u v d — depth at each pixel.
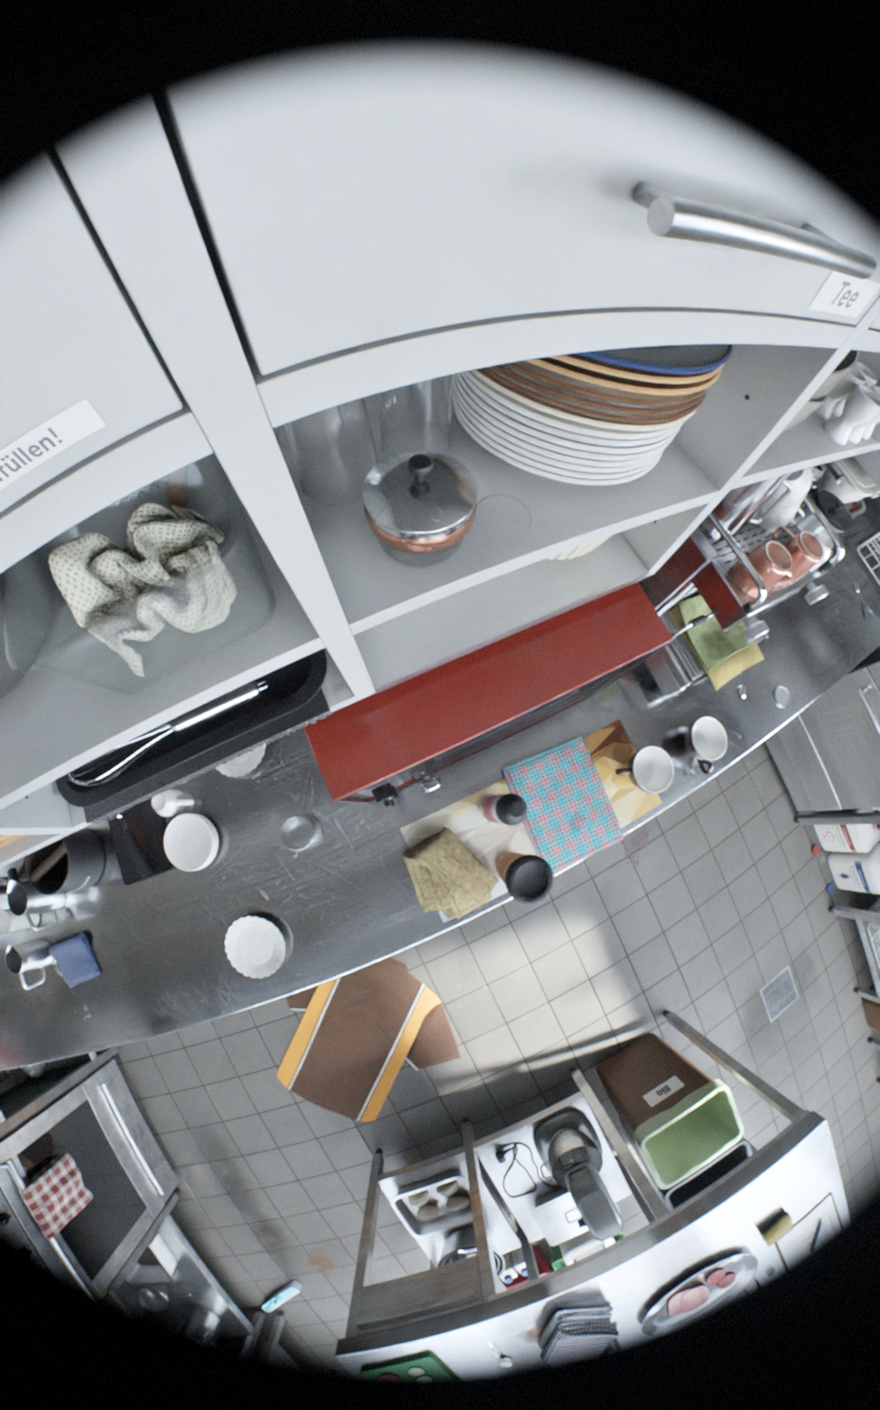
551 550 0.322
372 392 0.131
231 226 0.063
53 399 0.079
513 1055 1.382
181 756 0.415
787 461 0.337
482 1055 1.385
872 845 1.303
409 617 0.479
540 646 0.528
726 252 0.100
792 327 0.146
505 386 0.262
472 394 0.289
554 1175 0.962
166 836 0.734
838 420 0.339
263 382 0.110
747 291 0.121
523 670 0.519
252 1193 1.180
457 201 0.074
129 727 0.278
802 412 0.263
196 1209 1.134
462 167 0.065
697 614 0.727
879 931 1.239
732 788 1.651
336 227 0.073
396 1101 1.331
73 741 0.275
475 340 0.123
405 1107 1.323
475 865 0.734
